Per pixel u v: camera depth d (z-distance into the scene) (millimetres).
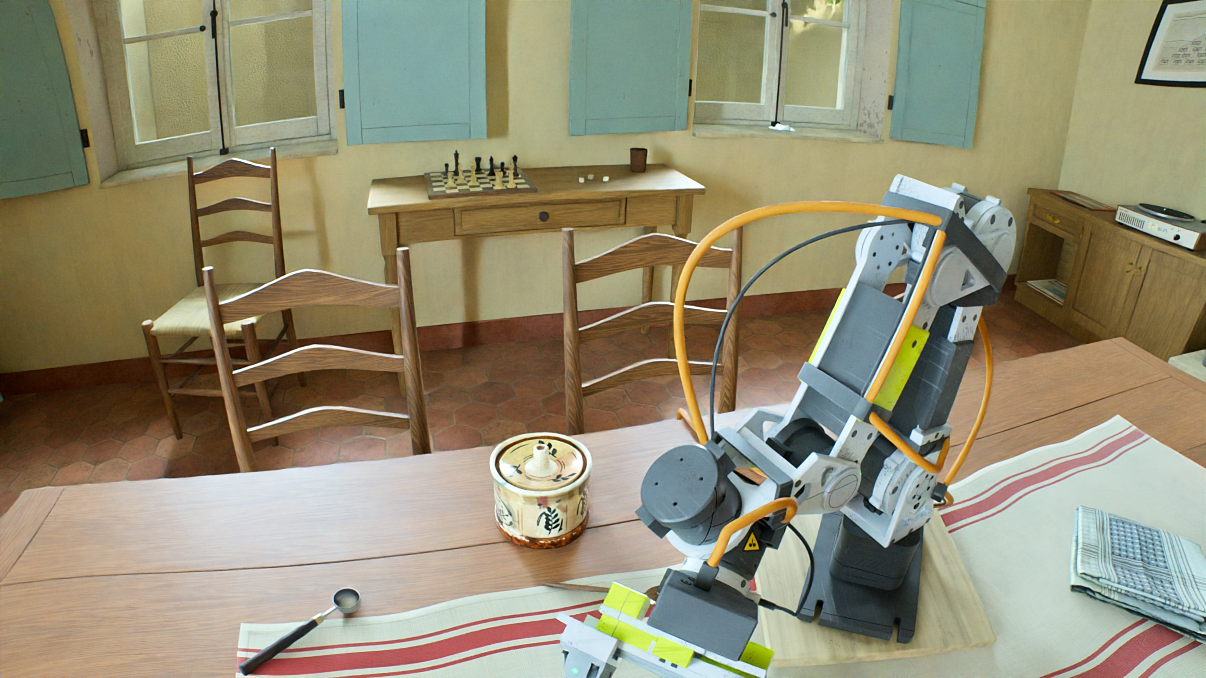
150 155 2257
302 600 636
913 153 3020
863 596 631
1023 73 2994
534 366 2680
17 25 1719
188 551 674
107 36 1998
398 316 2278
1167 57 2588
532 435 789
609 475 858
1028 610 610
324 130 2455
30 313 2164
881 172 3016
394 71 2208
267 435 1179
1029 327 3165
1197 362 2086
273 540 712
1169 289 2417
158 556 658
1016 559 687
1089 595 613
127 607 581
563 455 766
